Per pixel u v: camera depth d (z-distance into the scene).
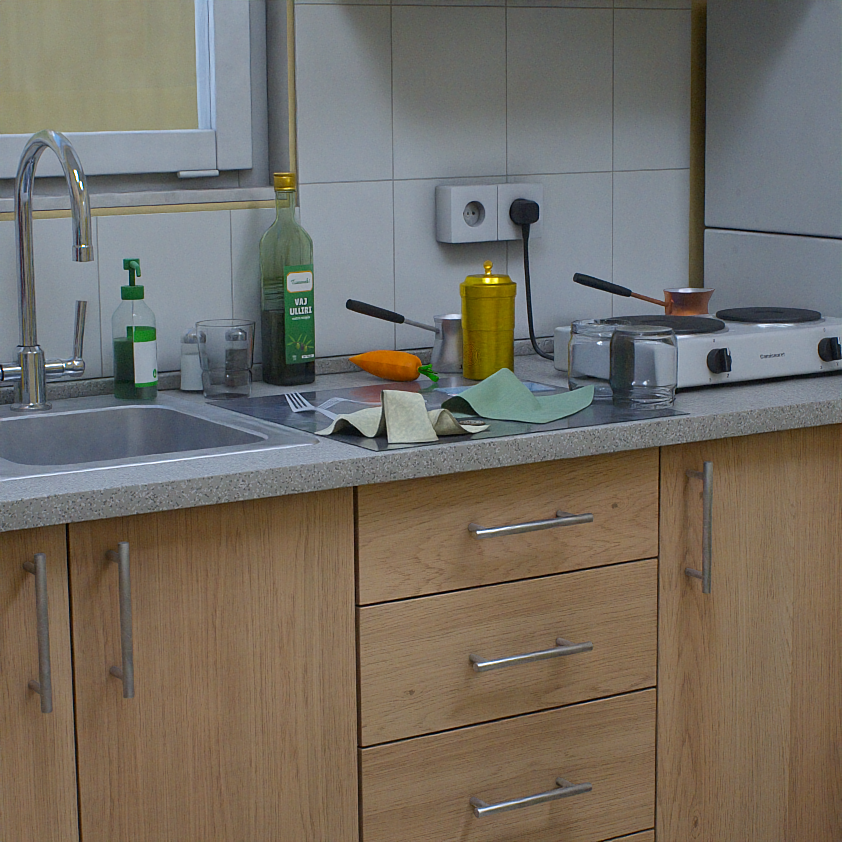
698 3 3.224
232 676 2.272
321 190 2.900
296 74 2.856
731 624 2.658
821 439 2.698
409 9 2.936
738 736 2.692
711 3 3.181
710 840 2.691
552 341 3.126
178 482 2.161
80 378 2.744
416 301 3.010
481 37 3.007
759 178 3.127
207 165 2.854
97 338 2.749
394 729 2.397
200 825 2.276
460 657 2.434
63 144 2.439
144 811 2.236
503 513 2.438
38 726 2.155
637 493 2.544
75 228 2.417
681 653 2.618
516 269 3.097
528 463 2.448
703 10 3.232
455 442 2.364
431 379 2.823
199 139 2.842
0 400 2.666
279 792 2.325
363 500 2.331
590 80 3.122
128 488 2.131
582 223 3.151
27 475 2.177
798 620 2.721
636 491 2.542
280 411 2.590
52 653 2.152
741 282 3.186
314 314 2.922
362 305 2.834
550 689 2.513
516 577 2.462
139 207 2.765
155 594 2.207
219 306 2.840
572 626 2.518
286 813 2.334
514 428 2.445
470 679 2.446
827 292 3.025
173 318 2.805
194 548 2.224
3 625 2.118
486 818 2.488
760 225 3.136
